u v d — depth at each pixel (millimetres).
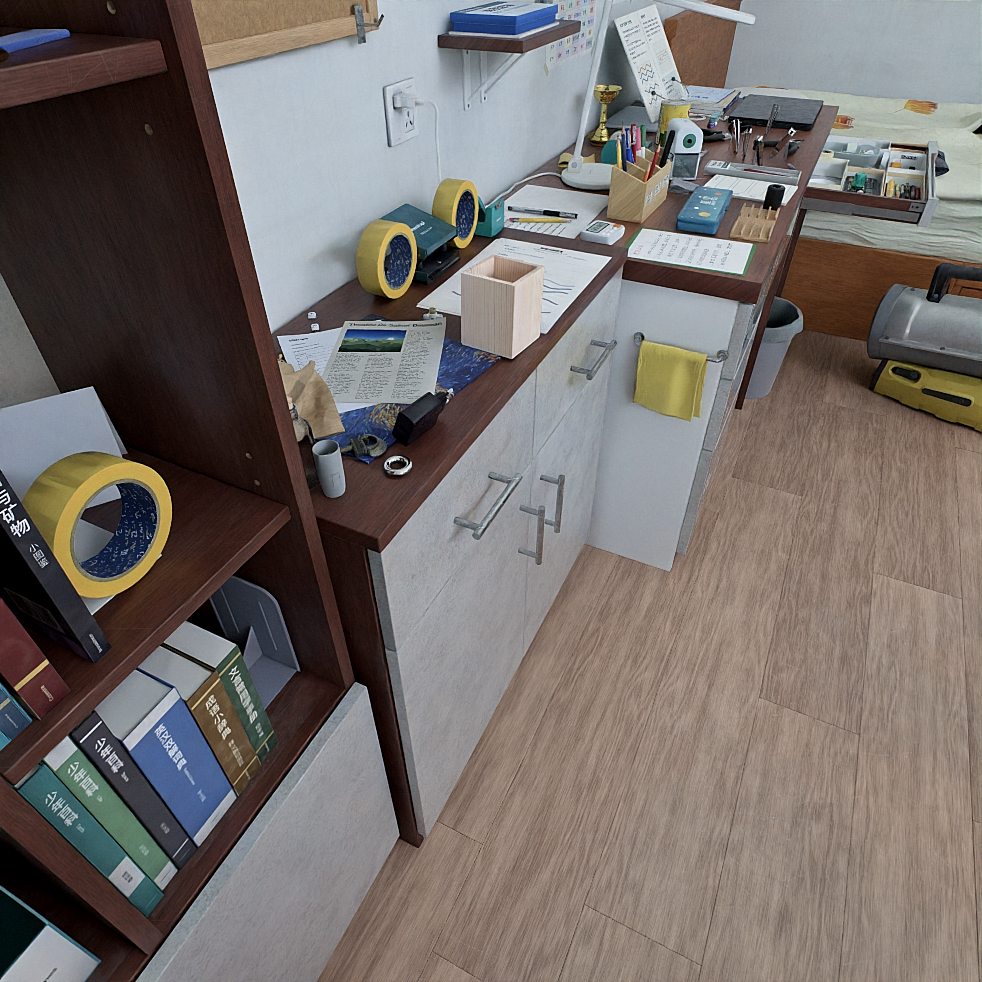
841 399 2214
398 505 680
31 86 333
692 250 1243
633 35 1786
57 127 467
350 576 718
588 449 1373
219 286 490
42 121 470
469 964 1043
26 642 434
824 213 2348
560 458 1192
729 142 1802
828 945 1059
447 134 1256
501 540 1017
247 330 505
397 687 832
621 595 1595
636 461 1493
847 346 2476
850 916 1089
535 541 1202
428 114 1182
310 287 1033
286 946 834
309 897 854
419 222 1090
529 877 1135
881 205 1696
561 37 1207
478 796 1238
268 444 582
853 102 2883
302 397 792
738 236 1287
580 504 1459
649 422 1416
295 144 919
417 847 1168
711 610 1559
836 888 1120
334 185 1015
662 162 1391
